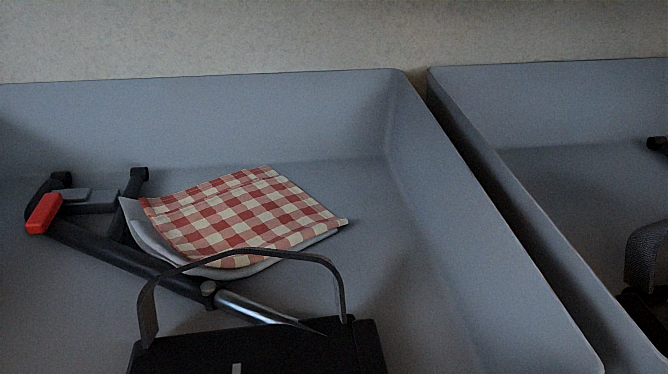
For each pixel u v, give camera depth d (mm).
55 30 562
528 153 659
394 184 594
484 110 640
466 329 404
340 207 553
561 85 636
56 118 573
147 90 571
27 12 548
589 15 634
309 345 370
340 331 380
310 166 628
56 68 586
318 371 351
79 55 581
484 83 620
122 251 455
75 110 572
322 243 501
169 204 548
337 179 602
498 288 350
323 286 450
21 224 525
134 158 611
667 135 696
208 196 558
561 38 647
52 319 416
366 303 433
